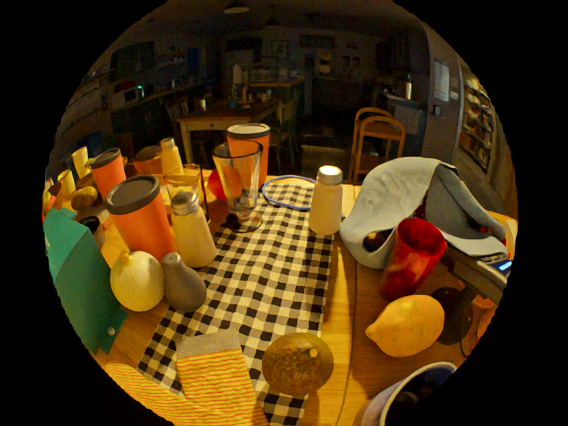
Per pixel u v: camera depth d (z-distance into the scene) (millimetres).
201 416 139
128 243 283
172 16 2219
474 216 277
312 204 379
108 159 400
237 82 2953
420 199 296
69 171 522
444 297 265
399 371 193
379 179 381
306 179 561
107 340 203
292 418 157
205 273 324
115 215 249
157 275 252
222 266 335
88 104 2238
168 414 131
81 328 159
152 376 181
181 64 4368
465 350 174
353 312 274
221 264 338
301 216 438
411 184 328
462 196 279
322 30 4913
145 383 164
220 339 231
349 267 338
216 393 173
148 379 173
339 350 231
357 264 344
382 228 276
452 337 205
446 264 238
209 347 221
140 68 2852
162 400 150
